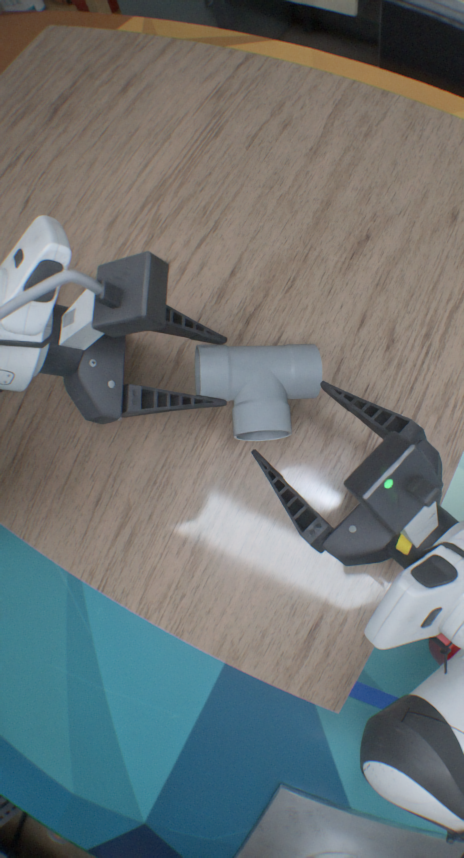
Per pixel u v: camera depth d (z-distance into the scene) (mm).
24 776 528
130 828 512
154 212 716
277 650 576
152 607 590
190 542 609
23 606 592
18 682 565
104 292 282
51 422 647
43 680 567
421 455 291
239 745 548
